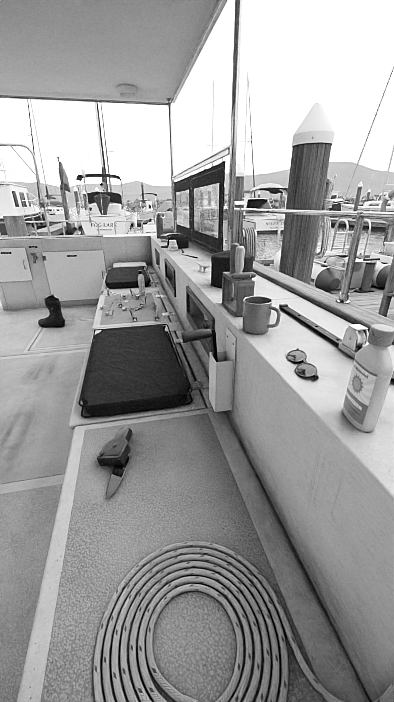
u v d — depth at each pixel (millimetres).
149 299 2469
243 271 1317
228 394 1024
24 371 2350
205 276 1586
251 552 672
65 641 538
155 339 1577
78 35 2039
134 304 2350
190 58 2266
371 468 432
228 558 652
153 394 1131
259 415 812
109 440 996
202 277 1565
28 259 3545
